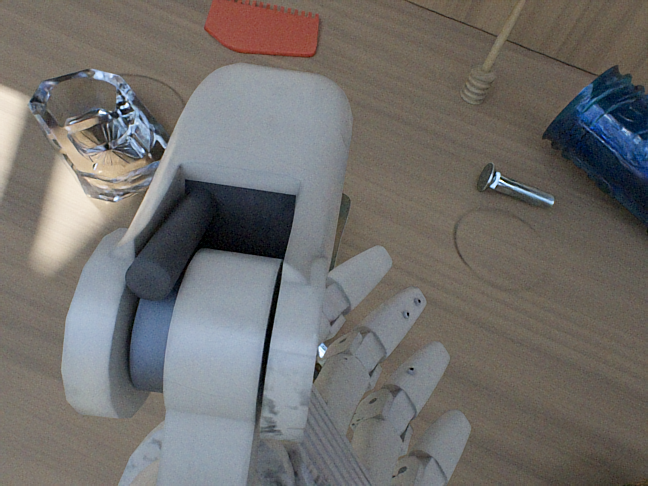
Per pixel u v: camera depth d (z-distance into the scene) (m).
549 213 0.355
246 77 0.055
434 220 0.330
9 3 0.373
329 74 0.398
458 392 0.264
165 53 0.374
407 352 0.272
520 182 0.346
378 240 0.312
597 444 0.262
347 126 0.056
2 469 0.207
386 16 0.463
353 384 0.137
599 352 0.295
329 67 0.403
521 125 0.407
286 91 0.054
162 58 0.371
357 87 0.395
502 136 0.394
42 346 0.238
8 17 0.364
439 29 0.467
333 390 0.129
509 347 0.286
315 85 0.056
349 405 0.130
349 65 0.409
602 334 0.303
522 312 0.301
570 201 0.366
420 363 0.167
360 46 0.428
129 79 0.351
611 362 0.293
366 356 0.153
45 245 0.267
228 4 0.418
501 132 0.397
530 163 0.382
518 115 0.414
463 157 0.371
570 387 0.279
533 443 0.256
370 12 0.461
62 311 0.249
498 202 0.351
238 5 0.420
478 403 0.263
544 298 0.311
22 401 0.223
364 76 0.405
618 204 0.374
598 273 0.331
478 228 0.334
